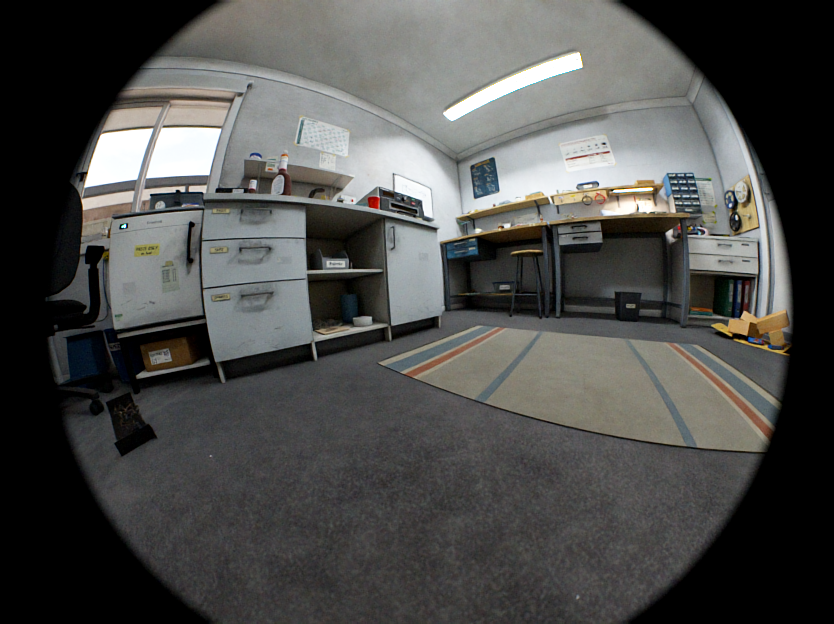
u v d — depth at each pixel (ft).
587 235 3.995
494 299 8.414
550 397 1.465
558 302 4.934
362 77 3.312
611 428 0.883
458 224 8.593
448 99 4.489
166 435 0.698
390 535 0.539
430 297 4.526
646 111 1.982
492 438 1.140
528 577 0.276
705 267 1.830
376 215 3.374
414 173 6.488
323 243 4.406
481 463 0.941
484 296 8.755
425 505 0.701
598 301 5.309
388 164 5.639
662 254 3.353
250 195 1.808
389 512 0.662
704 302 2.348
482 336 3.759
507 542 0.449
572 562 0.266
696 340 1.576
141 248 0.995
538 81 3.036
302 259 2.543
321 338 2.895
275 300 2.319
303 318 2.626
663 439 0.568
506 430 1.194
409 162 6.265
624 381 1.356
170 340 1.516
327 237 4.354
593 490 0.543
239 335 1.979
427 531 0.559
